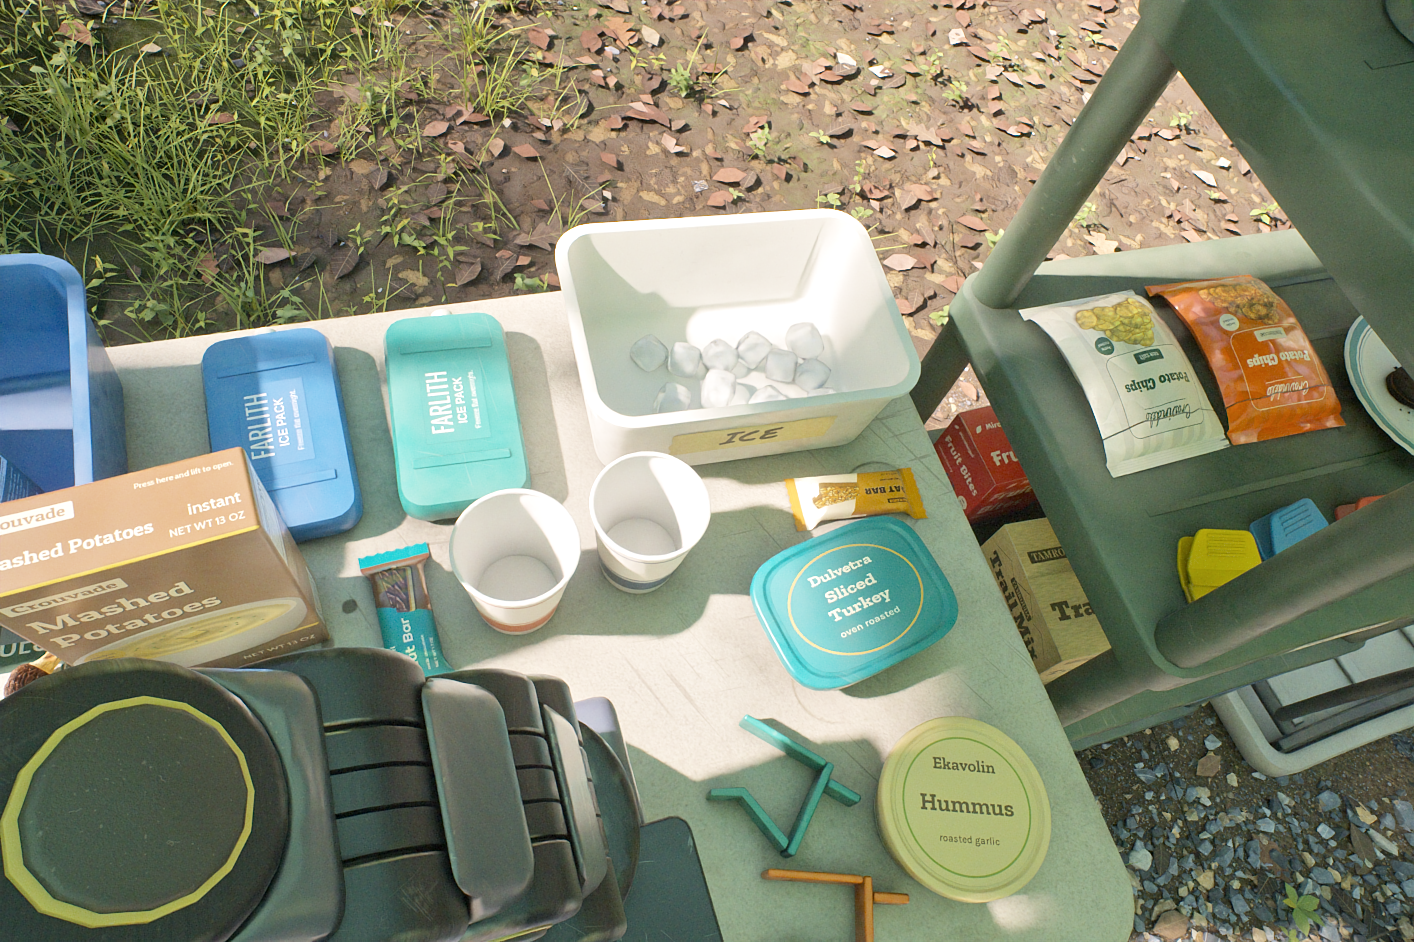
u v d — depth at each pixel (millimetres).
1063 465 757
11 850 144
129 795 156
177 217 1633
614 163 1883
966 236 1950
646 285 751
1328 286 920
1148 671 698
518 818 242
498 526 611
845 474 725
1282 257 930
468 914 222
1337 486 795
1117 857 629
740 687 642
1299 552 561
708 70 2079
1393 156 490
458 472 650
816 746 631
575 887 257
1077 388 799
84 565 428
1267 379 802
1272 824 1439
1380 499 514
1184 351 843
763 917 574
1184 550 731
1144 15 587
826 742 633
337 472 635
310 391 662
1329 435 823
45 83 1725
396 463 655
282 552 503
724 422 652
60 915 145
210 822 164
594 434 684
